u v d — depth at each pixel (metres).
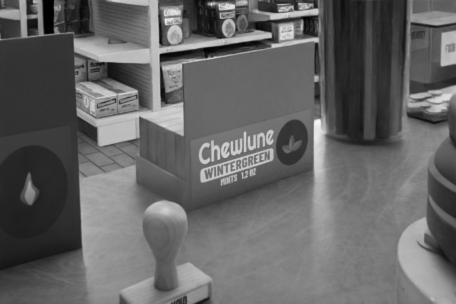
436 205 0.376
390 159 0.687
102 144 3.386
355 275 0.458
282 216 0.555
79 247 0.506
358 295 0.433
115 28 3.936
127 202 0.591
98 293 0.442
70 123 0.493
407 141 0.744
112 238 0.522
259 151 0.614
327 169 0.662
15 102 0.470
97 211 0.573
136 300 0.404
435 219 0.375
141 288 0.418
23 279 0.462
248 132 0.603
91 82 3.748
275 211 0.566
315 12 4.320
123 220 0.554
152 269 0.472
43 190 0.486
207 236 0.522
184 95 0.554
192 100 0.560
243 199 0.592
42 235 0.489
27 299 0.437
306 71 0.646
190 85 0.557
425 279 0.370
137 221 0.552
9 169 0.472
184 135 0.558
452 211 0.356
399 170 0.655
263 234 0.523
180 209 0.415
